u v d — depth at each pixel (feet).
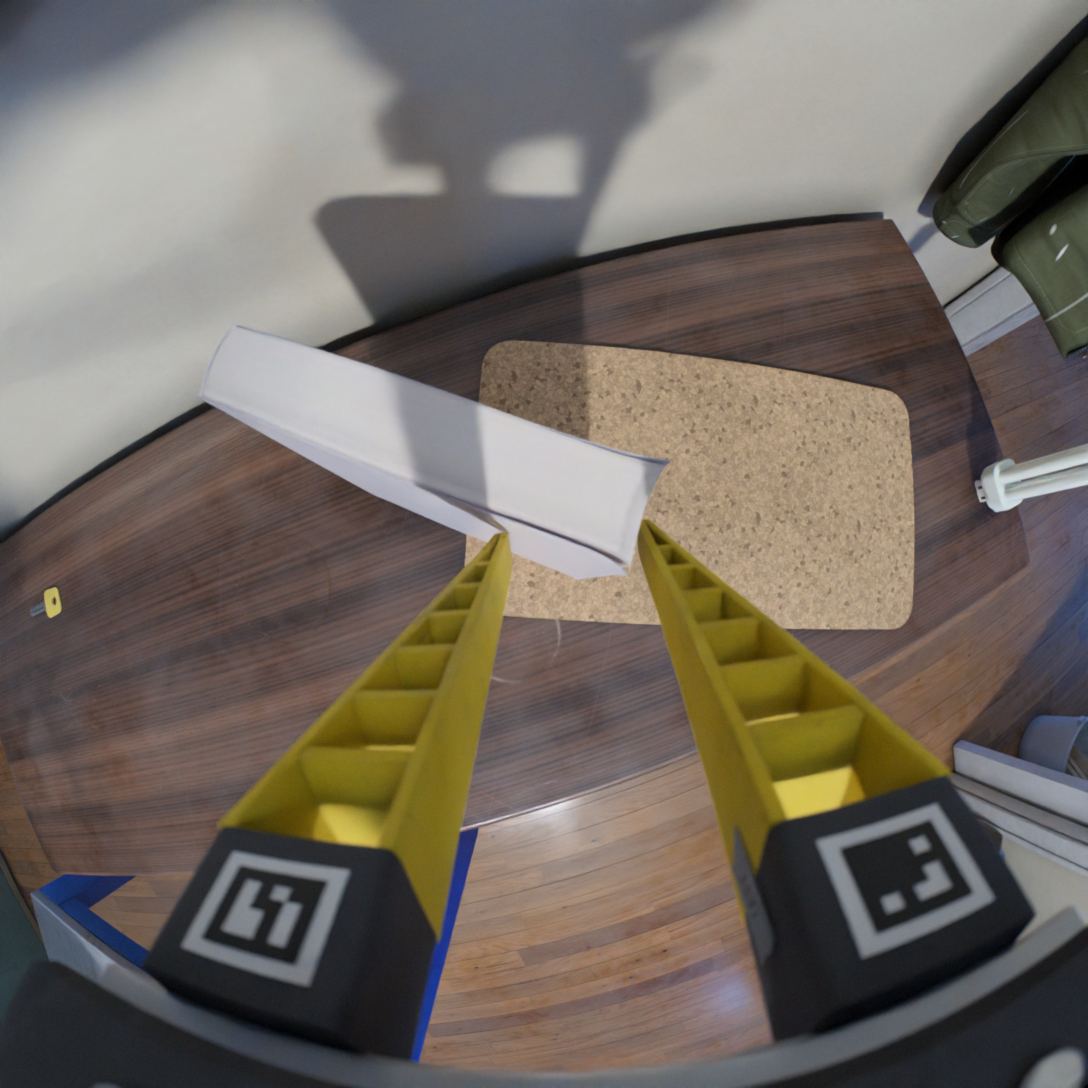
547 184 0.860
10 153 0.271
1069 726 2.933
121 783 1.020
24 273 0.466
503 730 1.035
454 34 0.465
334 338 1.141
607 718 1.036
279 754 1.031
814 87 0.655
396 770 0.208
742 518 1.053
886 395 1.074
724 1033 3.322
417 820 0.183
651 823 3.532
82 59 0.231
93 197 0.442
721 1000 3.367
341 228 0.792
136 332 0.773
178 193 0.537
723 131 0.786
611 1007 3.380
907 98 0.657
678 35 0.528
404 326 1.102
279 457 1.081
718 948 3.424
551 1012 3.380
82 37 0.202
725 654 0.294
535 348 1.082
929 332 1.101
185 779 1.023
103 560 1.065
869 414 1.070
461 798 0.248
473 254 1.021
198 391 1.082
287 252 0.790
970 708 3.559
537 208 0.928
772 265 1.112
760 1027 3.318
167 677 1.043
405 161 0.690
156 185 0.498
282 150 0.563
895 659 3.608
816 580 1.042
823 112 0.732
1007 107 0.600
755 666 0.244
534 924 3.466
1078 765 2.862
